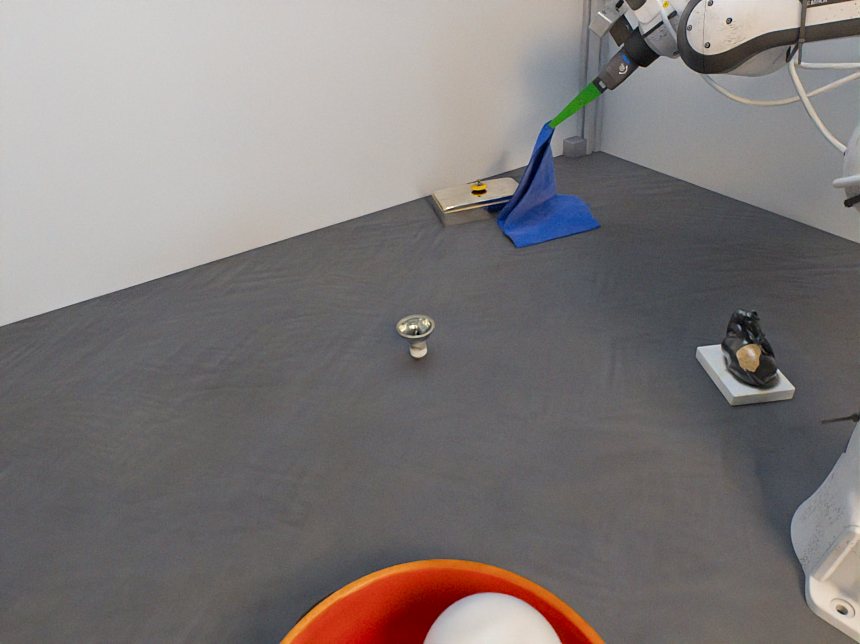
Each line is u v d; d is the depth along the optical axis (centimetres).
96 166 94.1
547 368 77.1
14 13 81.0
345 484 64.4
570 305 88.3
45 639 53.0
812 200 99.5
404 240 110.3
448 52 113.8
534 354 79.7
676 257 96.8
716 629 48.6
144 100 93.1
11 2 80.3
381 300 94.1
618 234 104.9
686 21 70.0
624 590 52.0
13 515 65.0
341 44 103.6
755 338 69.6
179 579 56.8
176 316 95.7
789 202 103.2
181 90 95.0
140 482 67.3
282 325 90.8
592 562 54.4
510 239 106.9
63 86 87.3
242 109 100.7
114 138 93.5
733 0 66.3
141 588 56.3
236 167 104.6
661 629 49.0
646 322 83.3
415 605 47.1
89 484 67.7
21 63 83.8
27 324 97.8
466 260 102.1
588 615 50.5
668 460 63.2
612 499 59.8
